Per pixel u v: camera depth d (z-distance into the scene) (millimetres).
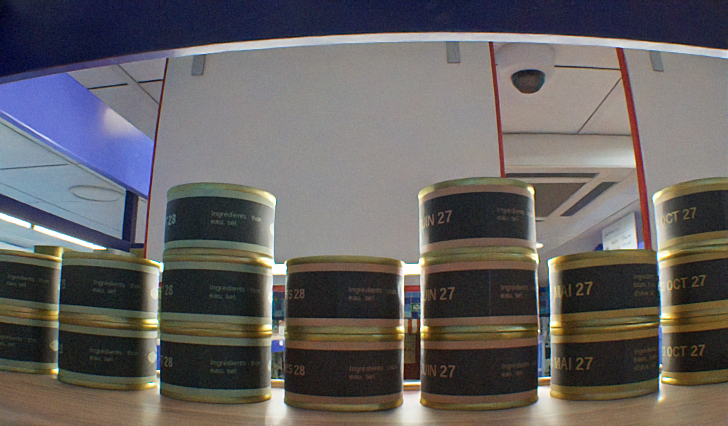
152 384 347
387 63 970
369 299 314
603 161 1518
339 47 986
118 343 327
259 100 976
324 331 308
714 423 175
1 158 1758
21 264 342
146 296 352
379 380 307
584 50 1055
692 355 295
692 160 877
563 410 267
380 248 895
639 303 295
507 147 1553
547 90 1266
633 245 2594
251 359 325
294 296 325
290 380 317
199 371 308
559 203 2009
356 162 932
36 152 1708
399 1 484
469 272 309
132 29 507
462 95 943
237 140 962
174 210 339
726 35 449
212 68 1002
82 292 326
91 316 322
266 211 355
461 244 315
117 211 2695
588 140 1536
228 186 336
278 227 919
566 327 314
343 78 971
